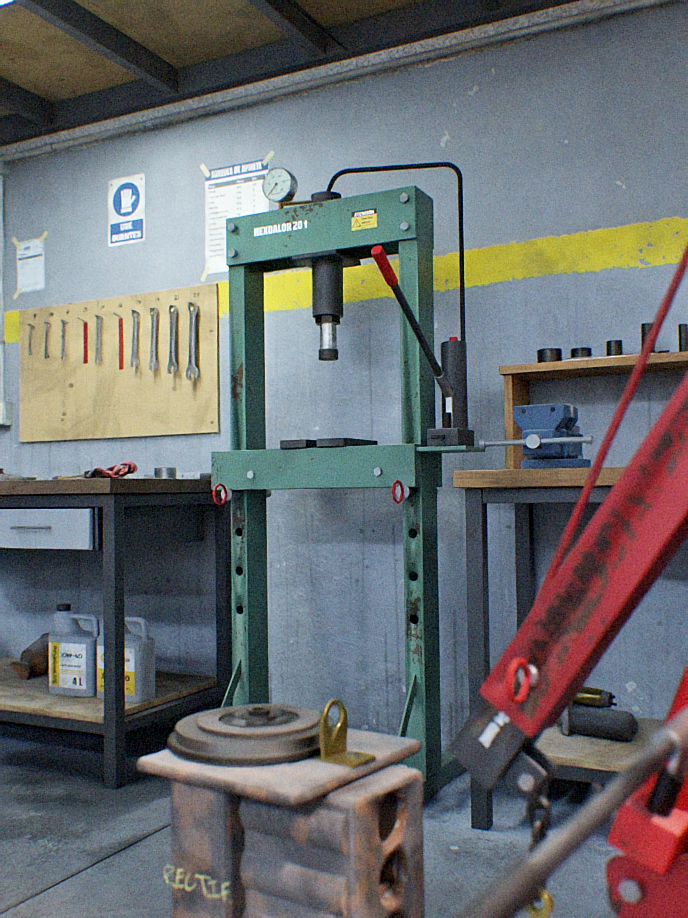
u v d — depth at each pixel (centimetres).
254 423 291.6
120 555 275.5
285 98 325.0
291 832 133.6
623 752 229.0
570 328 277.7
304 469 271.9
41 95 361.6
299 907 133.8
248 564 286.4
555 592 117.4
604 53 274.8
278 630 321.8
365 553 307.2
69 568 366.1
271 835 136.8
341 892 128.2
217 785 133.5
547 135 282.1
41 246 376.3
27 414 376.0
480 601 236.1
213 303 335.3
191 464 340.2
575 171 278.0
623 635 268.8
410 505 261.3
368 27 305.2
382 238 265.7
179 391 341.4
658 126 267.3
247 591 285.6
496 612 286.3
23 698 299.8
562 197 279.6
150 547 348.0
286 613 320.5
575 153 278.1
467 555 238.0
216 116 338.3
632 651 267.6
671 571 263.1
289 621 319.9
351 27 308.0
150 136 352.1
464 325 271.1
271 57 322.1
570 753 228.8
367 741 151.3
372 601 305.6
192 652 338.2
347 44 308.6
